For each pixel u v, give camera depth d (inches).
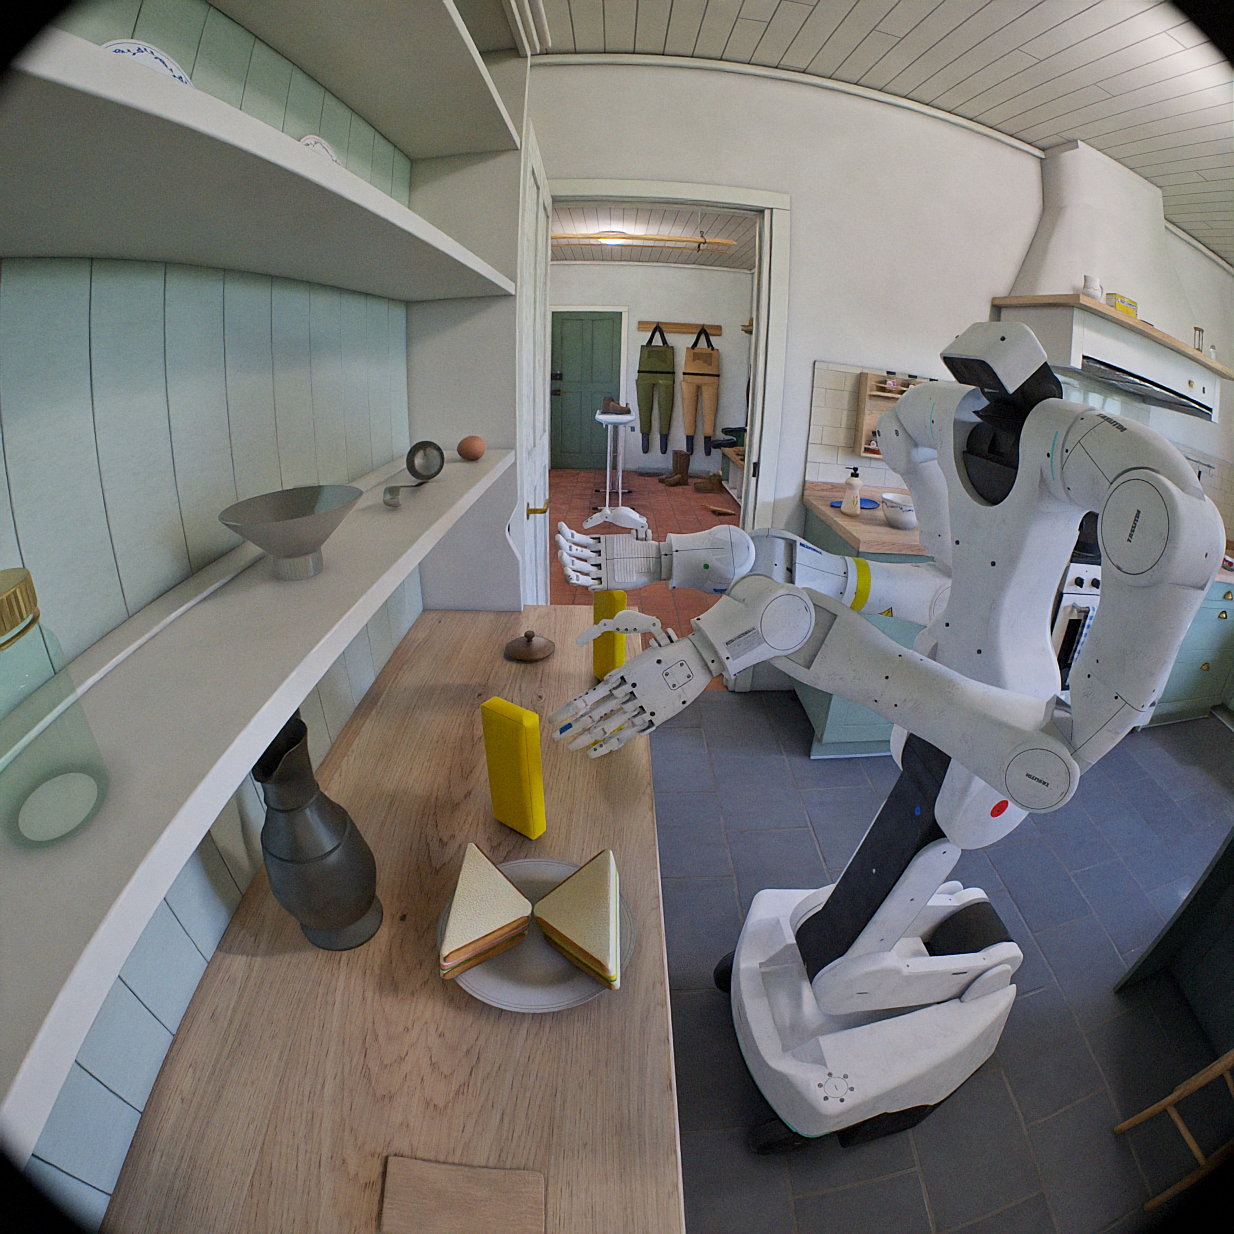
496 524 45.29
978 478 22.74
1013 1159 26.93
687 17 49.17
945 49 43.25
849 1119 28.53
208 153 6.88
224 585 17.26
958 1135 31.45
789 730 93.62
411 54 17.90
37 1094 2.68
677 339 270.81
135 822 7.37
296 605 15.90
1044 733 18.27
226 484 20.04
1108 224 57.80
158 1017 12.53
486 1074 14.81
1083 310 58.79
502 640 43.46
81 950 4.79
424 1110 13.21
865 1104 27.92
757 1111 37.97
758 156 69.14
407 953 19.05
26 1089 2.55
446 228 35.99
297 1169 10.02
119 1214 5.51
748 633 23.66
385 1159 11.25
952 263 74.48
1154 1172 17.92
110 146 4.84
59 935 4.82
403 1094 13.62
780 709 99.41
